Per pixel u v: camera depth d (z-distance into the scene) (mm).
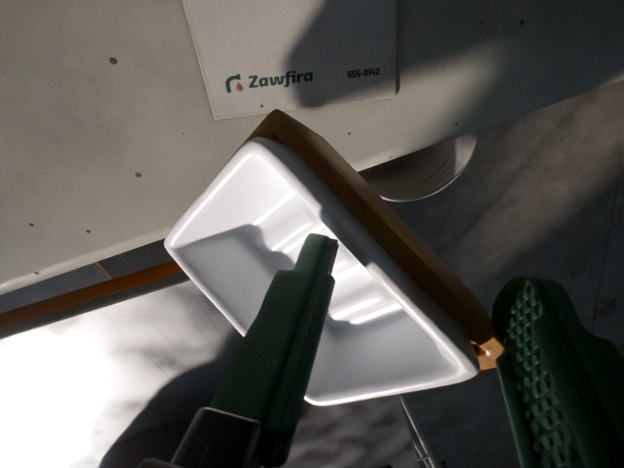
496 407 1969
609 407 70
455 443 2096
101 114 176
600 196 1282
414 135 219
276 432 60
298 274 94
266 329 78
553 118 1067
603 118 1106
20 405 267
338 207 107
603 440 65
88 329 244
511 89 217
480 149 1068
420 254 112
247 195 130
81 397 276
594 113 1089
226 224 148
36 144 177
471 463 2304
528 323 98
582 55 215
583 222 1335
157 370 279
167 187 203
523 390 92
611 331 1805
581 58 216
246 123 194
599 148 1165
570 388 74
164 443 300
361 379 134
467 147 767
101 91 171
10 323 251
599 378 75
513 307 107
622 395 72
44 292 1004
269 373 68
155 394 293
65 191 192
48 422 283
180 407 308
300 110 196
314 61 183
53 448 300
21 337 236
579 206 1286
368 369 135
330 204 103
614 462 61
